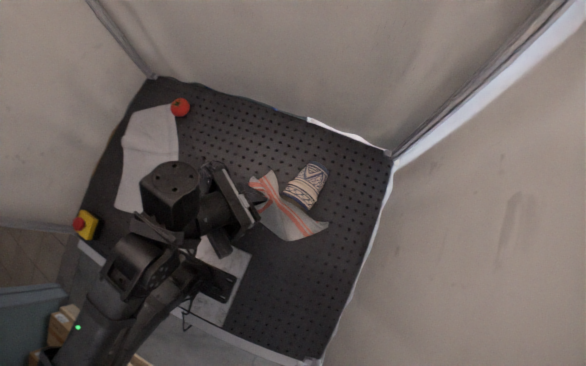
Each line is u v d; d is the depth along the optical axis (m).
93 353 0.184
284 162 0.626
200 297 0.528
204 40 0.462
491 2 0.172
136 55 0.593
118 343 0.271
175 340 1.265
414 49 0.305
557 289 0.095
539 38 0.164
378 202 0.598
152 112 0.668
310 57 0.420
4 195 0.331
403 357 0.237
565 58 0.124
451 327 0.186
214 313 0.518
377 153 0.630
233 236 0.367
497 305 0.144
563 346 0.068
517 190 0.175
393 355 0.257
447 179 0.323
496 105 0.240
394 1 0.241
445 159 0.363
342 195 0.603
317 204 0.599
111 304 0.208
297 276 0.556
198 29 0.429
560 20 0.126
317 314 0.532
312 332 0.520
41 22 0.289
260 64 0.495
